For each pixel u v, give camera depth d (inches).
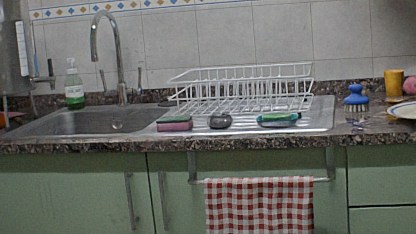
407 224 57.69
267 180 56.89
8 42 69.65
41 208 64.97
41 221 65.31
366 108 66.52
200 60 81.71
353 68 78.14
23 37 71.40
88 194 63.48
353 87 66.50
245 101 78.42
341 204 58.55
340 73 78.58
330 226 59.17
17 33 70.48
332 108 68.72
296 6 78.01
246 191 57.47
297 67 79.48
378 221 58.18
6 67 69.82
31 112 83.56
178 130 64.22
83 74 85.25
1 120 72.53
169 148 59.98
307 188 56.34
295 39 78.84
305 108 67.53
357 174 57.70
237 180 57.54
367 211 58.20
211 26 80.56
